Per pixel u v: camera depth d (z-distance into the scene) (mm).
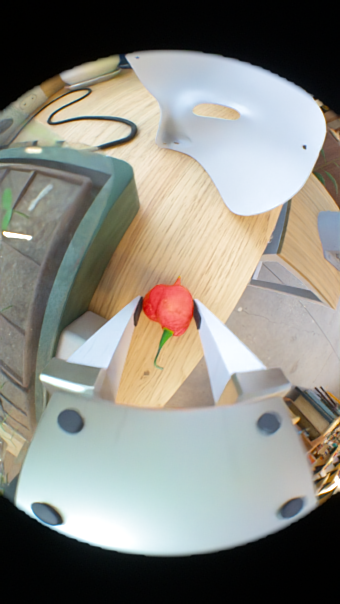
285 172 66
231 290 147
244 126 58
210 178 120
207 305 147
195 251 135
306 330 1237
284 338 1211
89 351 58
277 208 131
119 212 79
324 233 258
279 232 295
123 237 127
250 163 86
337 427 774
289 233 271
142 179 115
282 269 1057
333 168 310
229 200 120
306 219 266
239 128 62
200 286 143
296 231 271
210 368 75
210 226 131
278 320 1155
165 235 130
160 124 75
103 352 59
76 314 102
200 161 111
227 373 54
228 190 116
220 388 58
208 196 124
